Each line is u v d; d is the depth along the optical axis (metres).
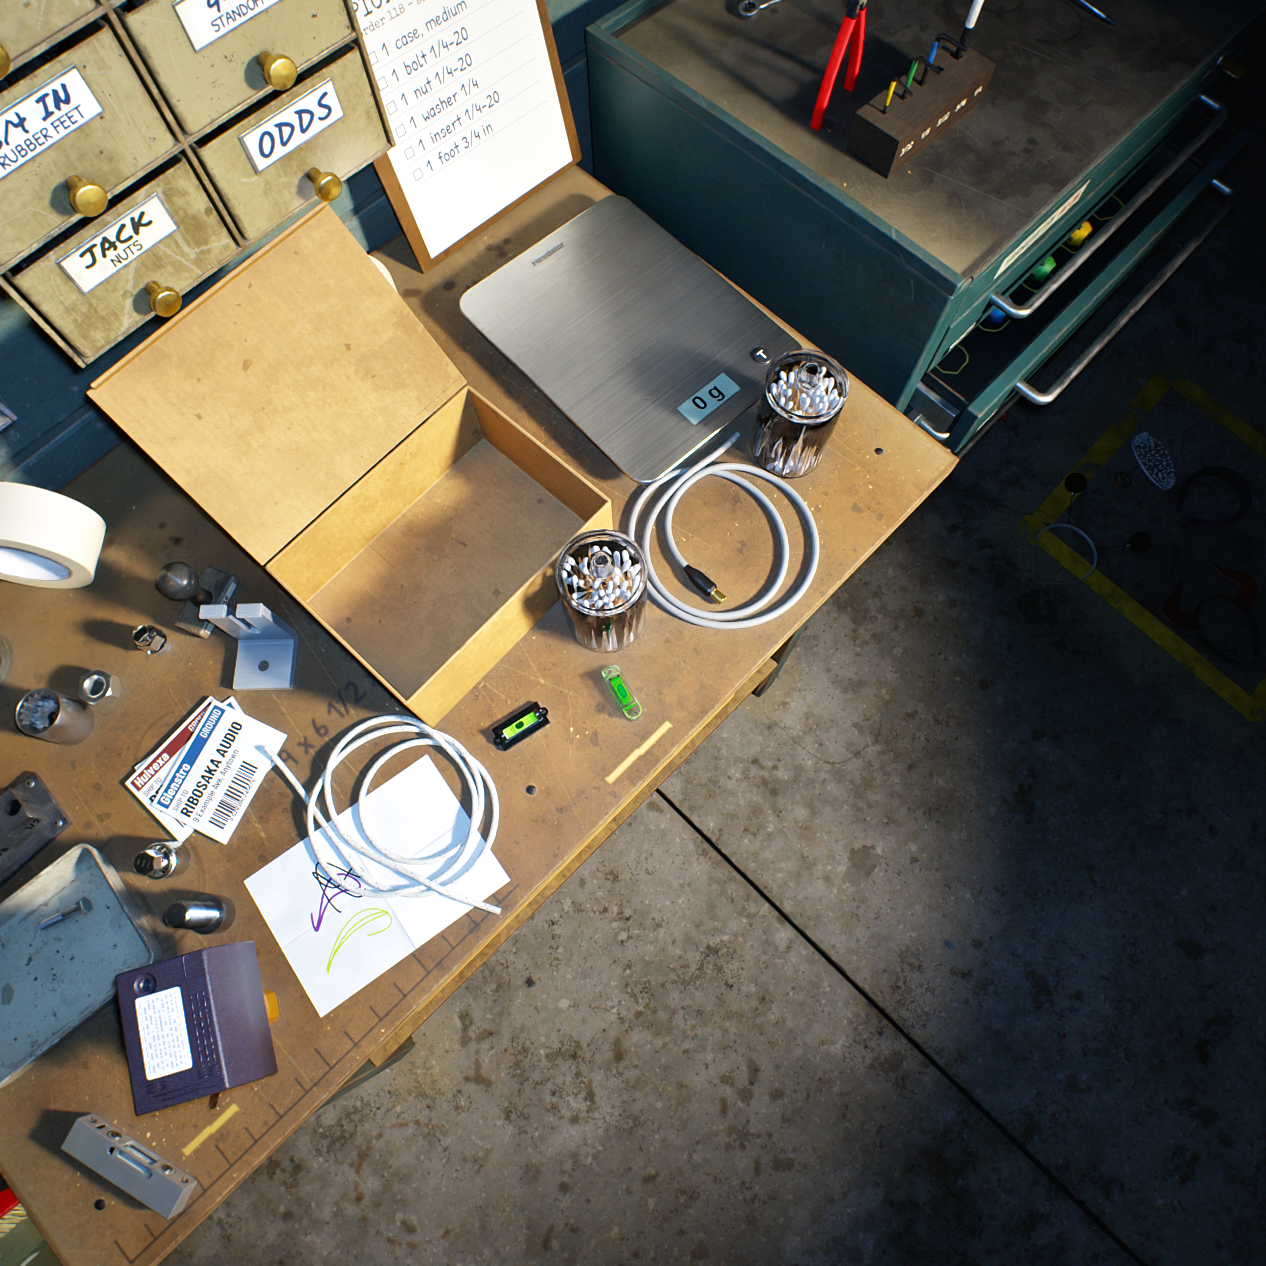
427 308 0.846
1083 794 1.532
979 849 1.501
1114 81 0.796
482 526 0.761
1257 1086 1.364
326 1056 0.622
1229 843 1.500
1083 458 1.763
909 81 0.709
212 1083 0.496
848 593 1.664
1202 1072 1.373
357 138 0.572
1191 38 0.821
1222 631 1.635
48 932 0.646
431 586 0.743
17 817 0.649
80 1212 0.584
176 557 0.757
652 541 0.760
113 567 0.754
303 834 0.677
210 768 0.687
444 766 0.695
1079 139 0.769
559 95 0.840
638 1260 1.292
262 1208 1.315
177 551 0.759
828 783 1.542
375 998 0.636
